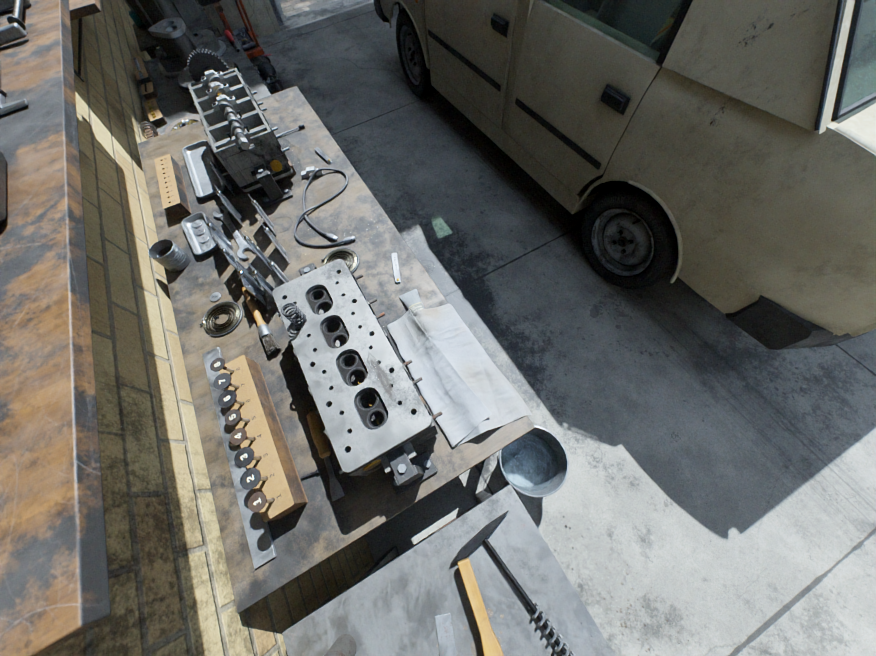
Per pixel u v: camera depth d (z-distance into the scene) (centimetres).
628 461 138.7
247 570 56.0
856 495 127.8
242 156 87.1
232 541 58.1
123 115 122.9
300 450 64.3
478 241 197.6
